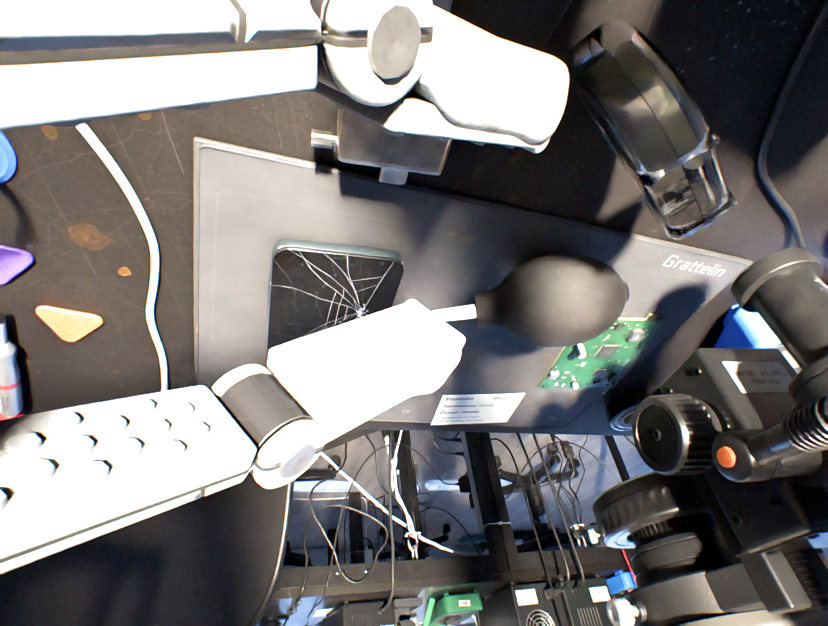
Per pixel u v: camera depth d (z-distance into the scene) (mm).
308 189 230
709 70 214
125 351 306
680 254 304
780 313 237
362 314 293
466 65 52
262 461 66
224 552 787
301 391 72
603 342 368
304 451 70
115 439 55
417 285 292
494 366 375
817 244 320
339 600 1021
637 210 274
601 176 252
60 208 222
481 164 236
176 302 279
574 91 213
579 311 253
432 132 54
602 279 257
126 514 52
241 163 215
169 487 54
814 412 165
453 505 2957
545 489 2966
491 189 248
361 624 1004
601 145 237
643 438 263
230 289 273
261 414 69
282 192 229
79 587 619
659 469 250
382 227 254
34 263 244
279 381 79
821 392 208
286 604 979
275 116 203
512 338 349
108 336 293
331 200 237
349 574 1007
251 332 304
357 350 82
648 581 296
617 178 254
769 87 225
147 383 336
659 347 394
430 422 433
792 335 231
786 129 245
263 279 271
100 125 196
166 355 315
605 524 324
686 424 236
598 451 2595
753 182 269
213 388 73
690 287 332
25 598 569
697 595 265
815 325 223
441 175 238
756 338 335
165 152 209
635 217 278
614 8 189
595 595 1169
